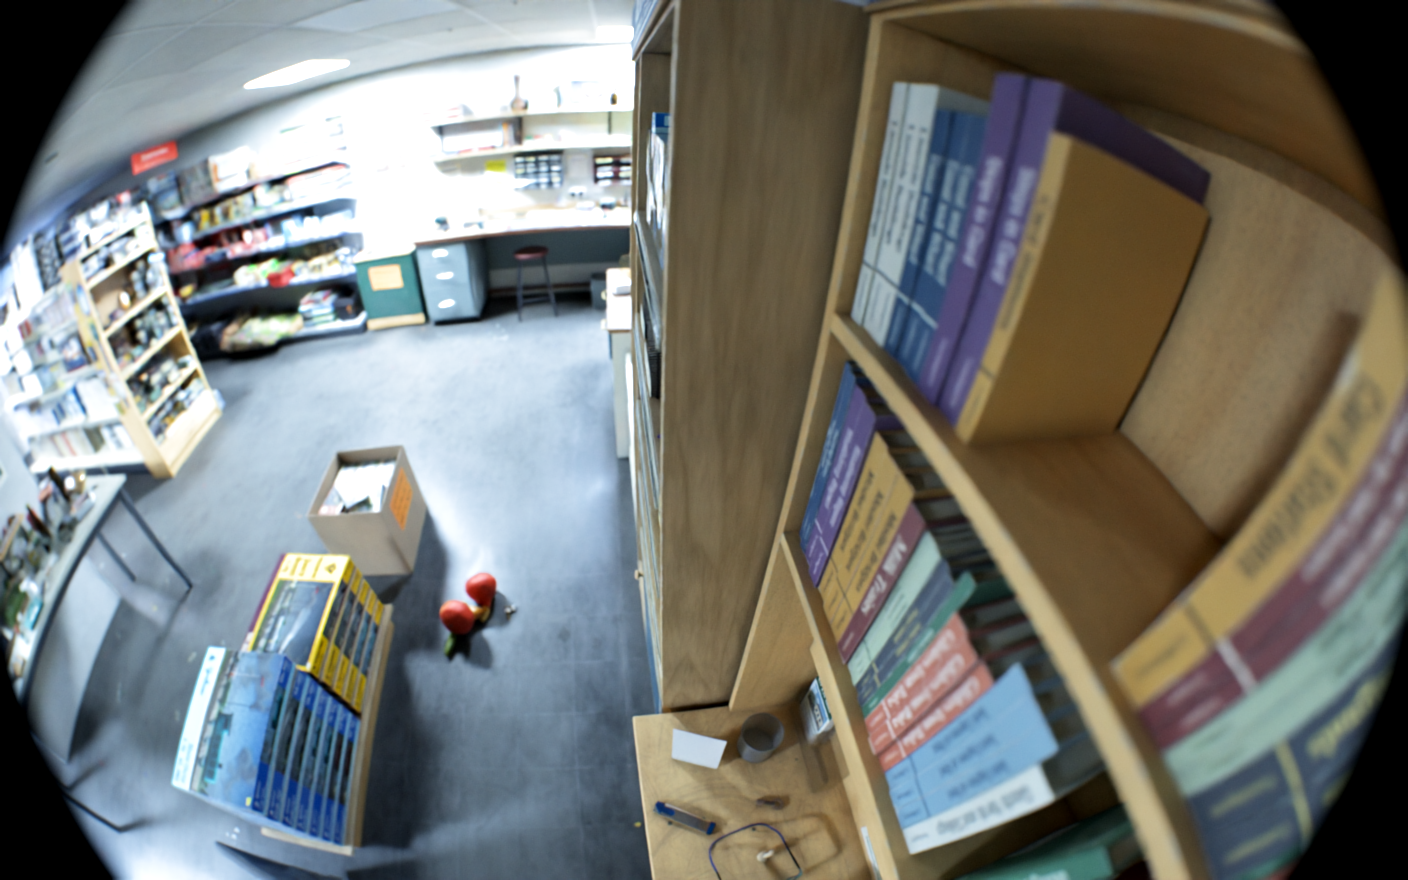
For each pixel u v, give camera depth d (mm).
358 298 3907
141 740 1043
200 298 3213
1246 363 204
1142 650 153
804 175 388
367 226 3861
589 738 1631
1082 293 231
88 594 1263
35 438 1762
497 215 3924
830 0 288
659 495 633
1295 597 83
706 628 831
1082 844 181
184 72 900
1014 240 230
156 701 1225
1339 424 68
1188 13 73
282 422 2922
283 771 904
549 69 3366
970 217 260
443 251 3657
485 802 1378
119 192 2479
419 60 2996
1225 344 220
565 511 2522
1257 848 61
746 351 496
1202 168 193
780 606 751
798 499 594
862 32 307
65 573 851
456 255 3707
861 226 388
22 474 833
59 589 795
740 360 502
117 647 1315
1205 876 78
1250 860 61
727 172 379
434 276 3775
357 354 3709
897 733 366
